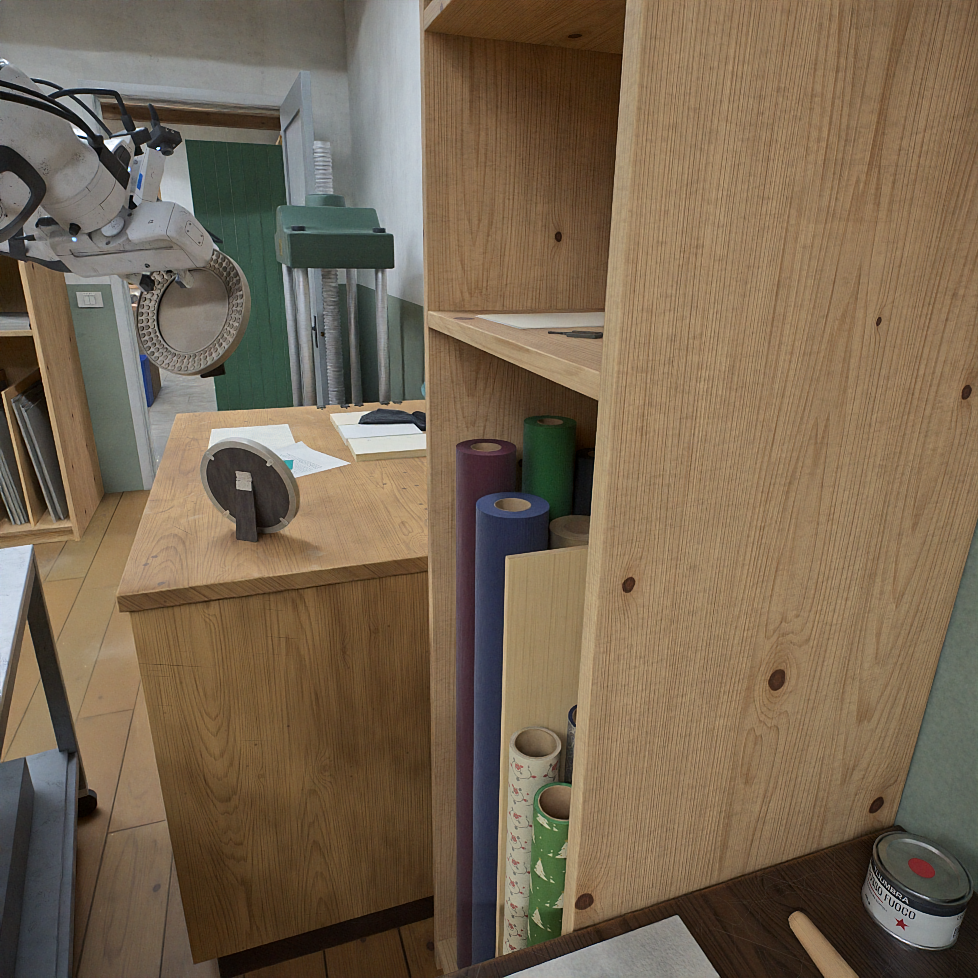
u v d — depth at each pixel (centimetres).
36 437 330.0
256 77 363.1
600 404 51.7
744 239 49.2
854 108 48.7
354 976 140.2
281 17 358.2
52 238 85.8
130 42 341.1
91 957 143.1
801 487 58.8
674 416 52.2
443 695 119.6
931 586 69.0
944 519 66.3
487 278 98.4
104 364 383.1
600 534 53.7
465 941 128.9
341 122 382.9
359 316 418.0
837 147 49.3
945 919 64.2
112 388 388.3
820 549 62.0
